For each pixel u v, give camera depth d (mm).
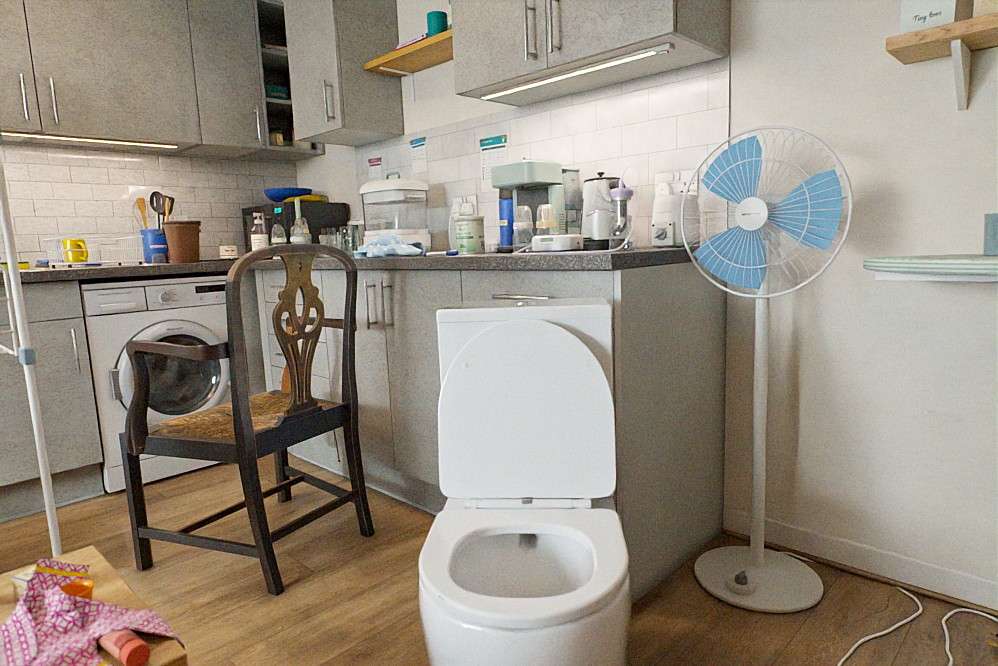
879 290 1605
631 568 1595
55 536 1315
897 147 1537
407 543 1995
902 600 1587
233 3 2916
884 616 1524
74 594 933
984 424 1490
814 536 1788
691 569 1772
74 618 869
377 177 3009
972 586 1538
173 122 2768
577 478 1226
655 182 1982
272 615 1629
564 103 2196
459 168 2608
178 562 1931
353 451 2032
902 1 1397
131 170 2948
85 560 1093
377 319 2175
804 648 1419
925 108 1488
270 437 1762
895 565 1651
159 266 2507
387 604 1659
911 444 1601
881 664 1357
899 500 1638
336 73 2579
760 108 1749
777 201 1465
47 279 2244
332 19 2548
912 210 1533
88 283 2432
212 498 2426
